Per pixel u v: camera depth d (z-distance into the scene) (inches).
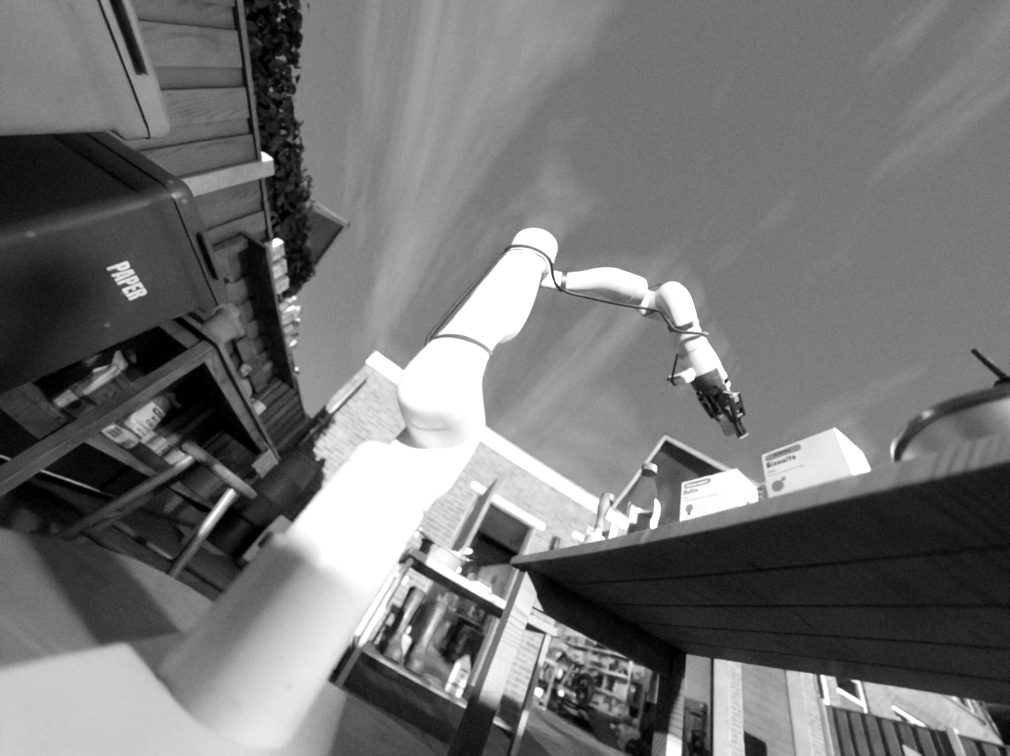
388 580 68.59
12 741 3.21
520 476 183.26
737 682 159.99
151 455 52.82
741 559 13.20
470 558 355.26
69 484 52.28
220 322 50.52
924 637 11.49
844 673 17.17
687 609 19.73
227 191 53.55
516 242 23.07
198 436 85.19
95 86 19.25
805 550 11.04
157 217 28.25
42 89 17.31
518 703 119.44
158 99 22.30
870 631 12.88
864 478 8.59
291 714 6.48
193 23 35.29
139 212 26.79
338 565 8.14
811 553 11.01
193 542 30.26
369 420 165.13
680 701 24.78
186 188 29.06
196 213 31.10
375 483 9.81
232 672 6.09
